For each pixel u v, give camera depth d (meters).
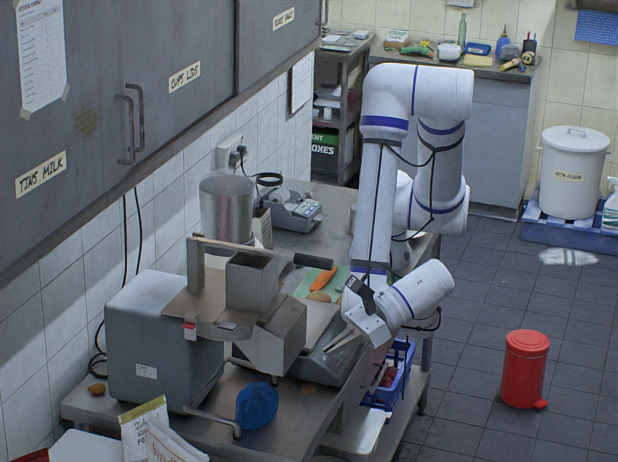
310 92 4.256
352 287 2.666
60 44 1.969
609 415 4.298
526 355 4.218
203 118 2.681
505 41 5.849
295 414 2.712
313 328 2.885
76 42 2.022
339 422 2.913
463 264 5.485
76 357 2.814
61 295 2.687
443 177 3.125
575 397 4.411
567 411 4.318
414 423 4.219
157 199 3.129
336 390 2.816
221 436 2.619
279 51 3.086
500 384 4.489
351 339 2.691
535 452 4.066
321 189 4.026
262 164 3.926
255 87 2.940
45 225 2.025
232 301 2.554
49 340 2.665
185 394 2.635
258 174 3.741
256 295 2.525
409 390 4.064
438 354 4.690
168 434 2.263
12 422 2.557
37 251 2.004
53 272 2.631
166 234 3.229
